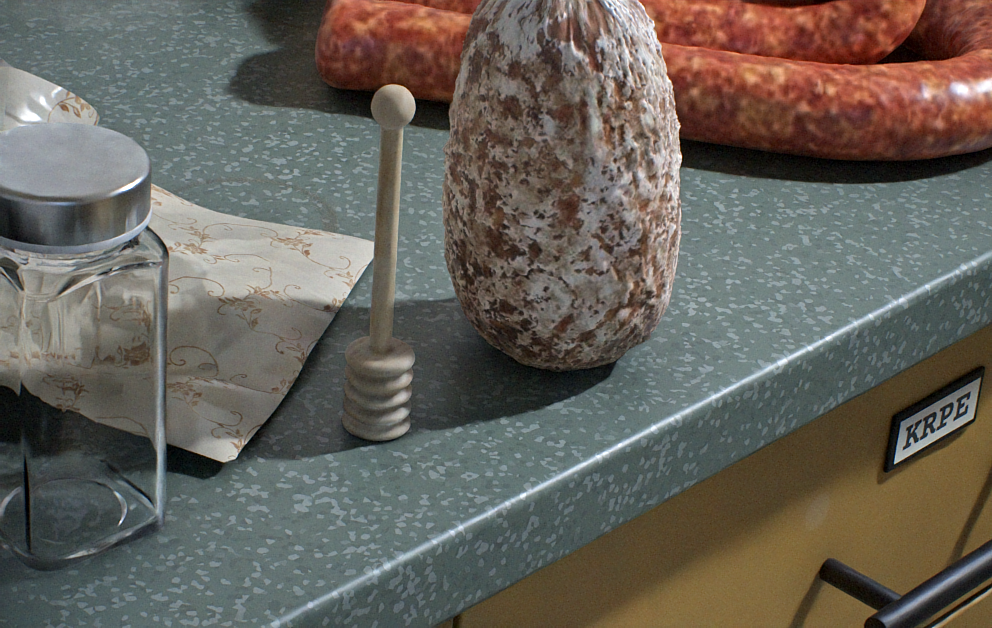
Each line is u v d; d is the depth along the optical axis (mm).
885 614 923
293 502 747
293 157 938
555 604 831
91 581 707
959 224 930
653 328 815
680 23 980
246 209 901
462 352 827
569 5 760
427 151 951
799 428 861
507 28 763
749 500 895
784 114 947
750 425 835
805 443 908
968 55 978
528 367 822
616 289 789
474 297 801
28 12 1032
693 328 851
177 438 758
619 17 765
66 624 690
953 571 949
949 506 1010
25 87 801
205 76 993
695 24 980
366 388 769
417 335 835
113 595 702
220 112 966
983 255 912
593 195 772
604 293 788
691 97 952
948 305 901
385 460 770
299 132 957
